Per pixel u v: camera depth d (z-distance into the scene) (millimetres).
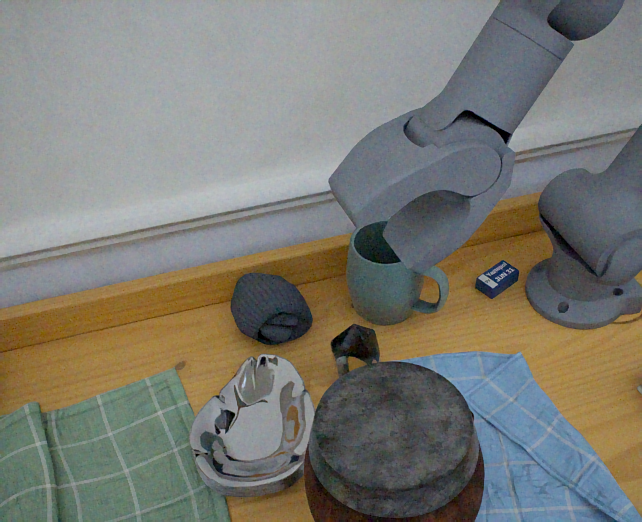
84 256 793
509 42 545
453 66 761
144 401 748
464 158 563
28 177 712
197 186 773
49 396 758
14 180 710
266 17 670
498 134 577
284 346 795
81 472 693
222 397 719
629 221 712
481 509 651
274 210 807
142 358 790
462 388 744
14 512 647
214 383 763
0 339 788
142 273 831
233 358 785
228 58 687
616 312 797
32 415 716
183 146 736
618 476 672
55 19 620
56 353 799
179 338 808
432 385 529
